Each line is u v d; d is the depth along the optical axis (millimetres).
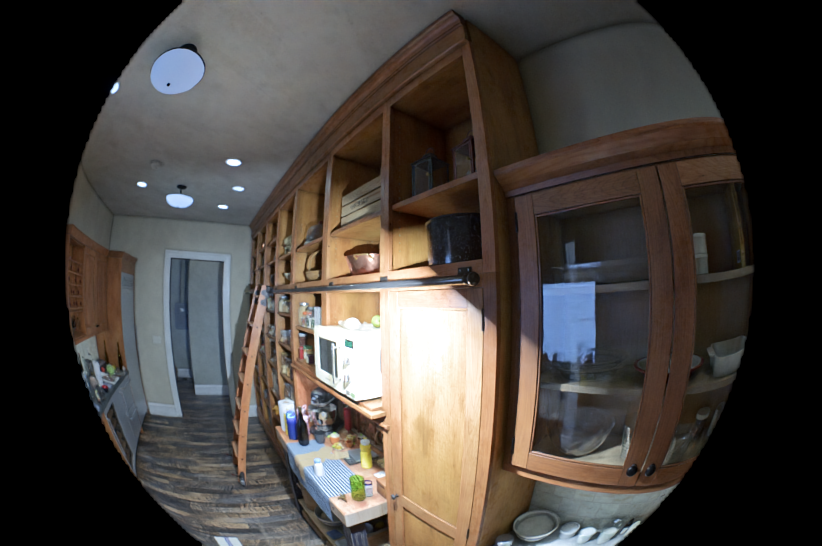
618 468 450
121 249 2722
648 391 449
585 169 631
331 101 1496
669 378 410
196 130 1492
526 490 866
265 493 1954
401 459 1036
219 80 1091
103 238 2246
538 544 650
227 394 4579
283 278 2746
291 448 1615
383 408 1145
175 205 2305
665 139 424
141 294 2946
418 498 941
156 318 3086
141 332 2868
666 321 443
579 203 639
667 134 411
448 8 840
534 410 691
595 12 639
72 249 1053
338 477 1339
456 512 781
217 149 1823
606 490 460
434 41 980
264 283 3147
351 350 1216
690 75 402
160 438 2143
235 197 2923
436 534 832
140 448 1584
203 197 2775
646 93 652
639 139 477
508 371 785
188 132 1482
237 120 1517
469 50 865
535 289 732
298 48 1023
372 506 1088
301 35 941
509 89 990
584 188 627
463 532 726
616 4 500
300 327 2068
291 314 2193
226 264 3919
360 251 1827
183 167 1968
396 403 1078
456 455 826
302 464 1428
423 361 987
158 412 2772
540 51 1013
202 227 3705
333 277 1698
